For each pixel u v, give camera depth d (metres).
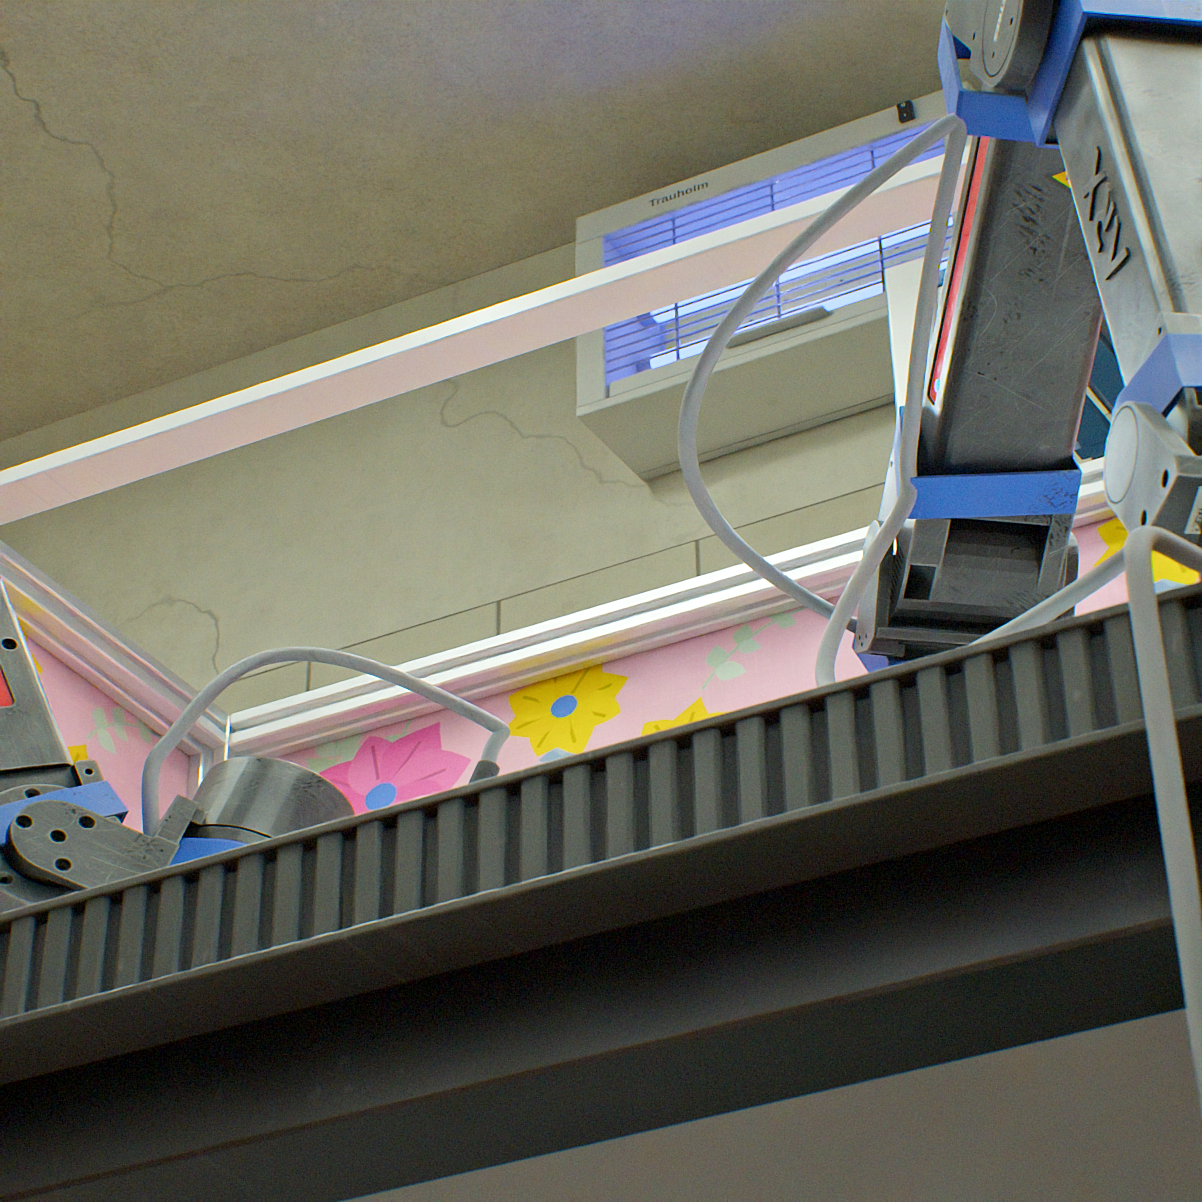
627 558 3.169
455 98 3.299
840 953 0.890
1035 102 1.188
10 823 1.280
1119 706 0.844
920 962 0.876
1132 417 0.988
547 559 3.220
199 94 3.292
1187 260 1.039
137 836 1.293
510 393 3.385
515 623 3.188
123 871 1.281
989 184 1.255
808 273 3.098
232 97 3.295
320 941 0.924
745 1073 0.916
